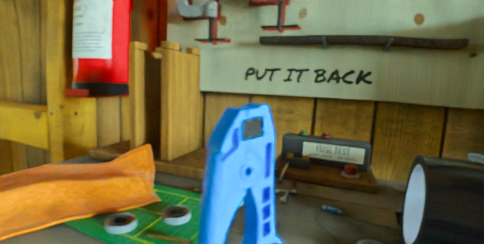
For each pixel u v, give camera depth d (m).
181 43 0.675
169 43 0.407
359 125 0.585
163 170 0.428
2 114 0.862
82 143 0.820
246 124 0.164
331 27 0.543
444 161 0.214
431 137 0.532
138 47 0.436
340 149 0.448
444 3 0.461
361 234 0.272
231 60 0.631
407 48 0.496
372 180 0.398
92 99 0.842
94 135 0.862
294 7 0.565
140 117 0.456
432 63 0.481
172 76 0.421
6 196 0.271
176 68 0.429
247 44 0.612
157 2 0.734
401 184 0.421
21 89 1.022
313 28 0.556
